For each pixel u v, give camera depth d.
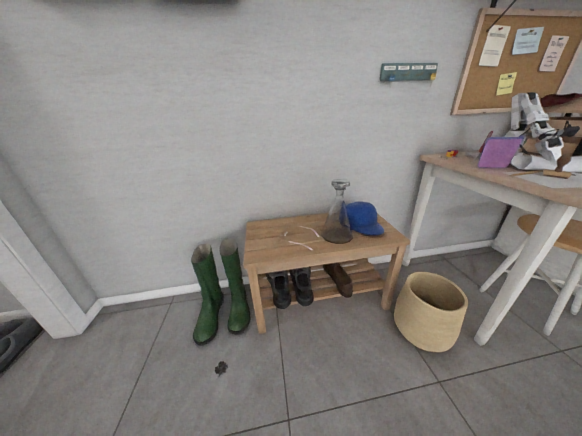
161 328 1.027
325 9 0.764
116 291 1.145
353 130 0.979
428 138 1.063
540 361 0.837
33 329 1.008
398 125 1.006
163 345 0.951
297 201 1.093
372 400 0.746
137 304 1.162
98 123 0.797
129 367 0.874
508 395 0.745
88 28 0.681
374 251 0.884
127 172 0.891
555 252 1.162
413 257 1.423
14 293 0.859
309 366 0.852
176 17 0.705
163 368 0.866
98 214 0.947
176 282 1.187
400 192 1.181
